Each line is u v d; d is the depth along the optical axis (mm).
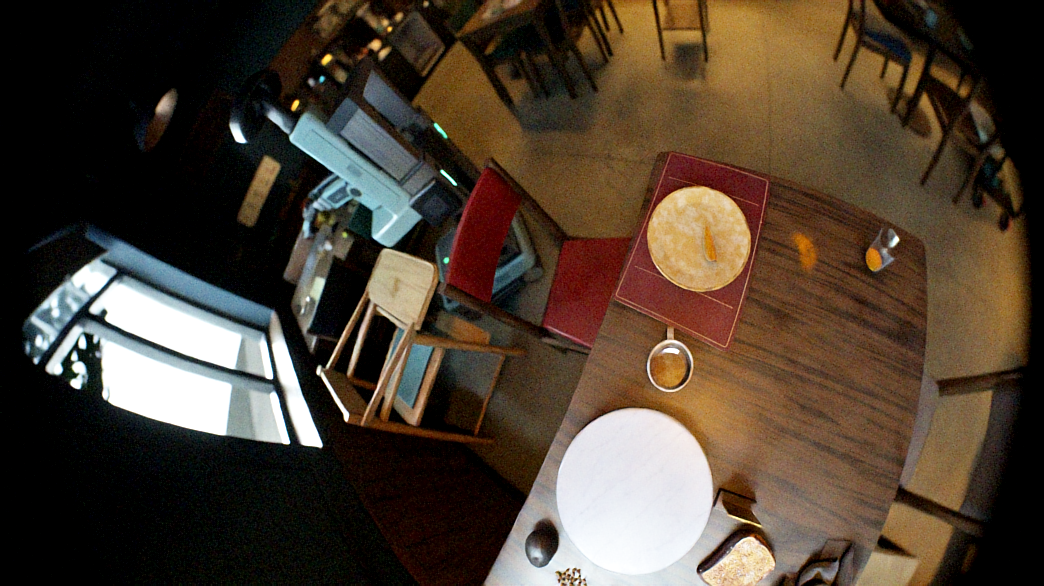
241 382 981
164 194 1536
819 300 384
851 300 342
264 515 429
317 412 994
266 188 2750
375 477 872
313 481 662
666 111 1518
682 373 490
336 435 945
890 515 372
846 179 856
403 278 1034
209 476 374
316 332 1209
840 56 889
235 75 1847
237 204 2470
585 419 564
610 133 1676
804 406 357
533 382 1458
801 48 1080
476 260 802
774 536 309
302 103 2430
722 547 347
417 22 3155
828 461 298
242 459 510
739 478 385
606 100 1778
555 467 562
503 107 2336
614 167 1589
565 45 1572
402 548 632
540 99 2122
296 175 3059
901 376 236
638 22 1893
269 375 1217
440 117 2898
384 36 2917
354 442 987
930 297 468
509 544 549
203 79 1496
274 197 2887
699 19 1308
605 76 1858
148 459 226
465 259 770
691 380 485
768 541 312
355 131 690
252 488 466
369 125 696
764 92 1200
